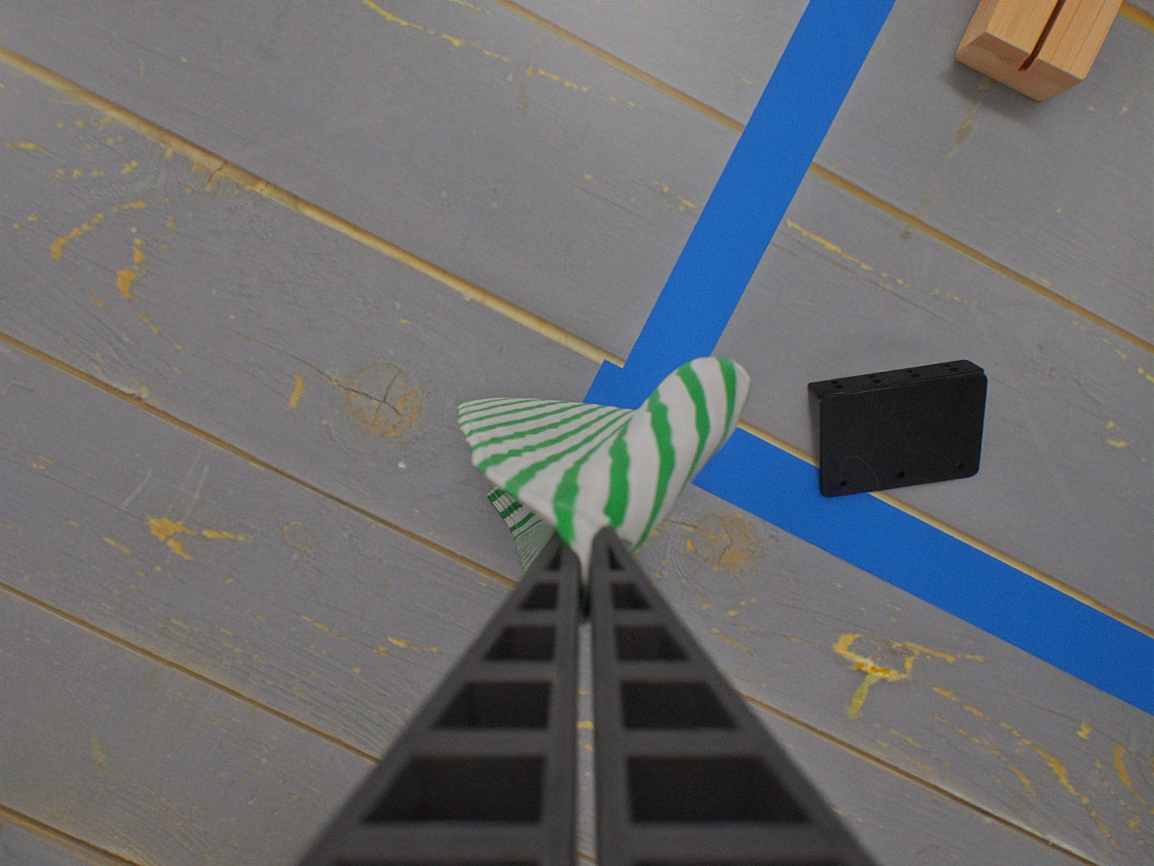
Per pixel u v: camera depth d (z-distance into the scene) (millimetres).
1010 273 346
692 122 339
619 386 353
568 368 352
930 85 337
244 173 342
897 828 379
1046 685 370
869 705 371
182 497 360
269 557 364
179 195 344
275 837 381
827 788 376
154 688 372
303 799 378
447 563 364
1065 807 377
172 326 351
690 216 344
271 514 361
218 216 345
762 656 368
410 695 372
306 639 368
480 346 351
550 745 69
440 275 347
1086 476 357
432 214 344
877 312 349
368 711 373
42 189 344
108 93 339
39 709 373
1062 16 304
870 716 372
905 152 340
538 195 343
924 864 381
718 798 70
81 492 360
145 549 363
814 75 336
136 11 334
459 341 351
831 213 343
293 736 374
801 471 357
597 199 343
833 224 344
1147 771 375
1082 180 341
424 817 71
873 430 342
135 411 356
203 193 344
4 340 352
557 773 65
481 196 343
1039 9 304
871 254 346
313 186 343
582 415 287
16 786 378
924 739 373
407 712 373
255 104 339
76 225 346
